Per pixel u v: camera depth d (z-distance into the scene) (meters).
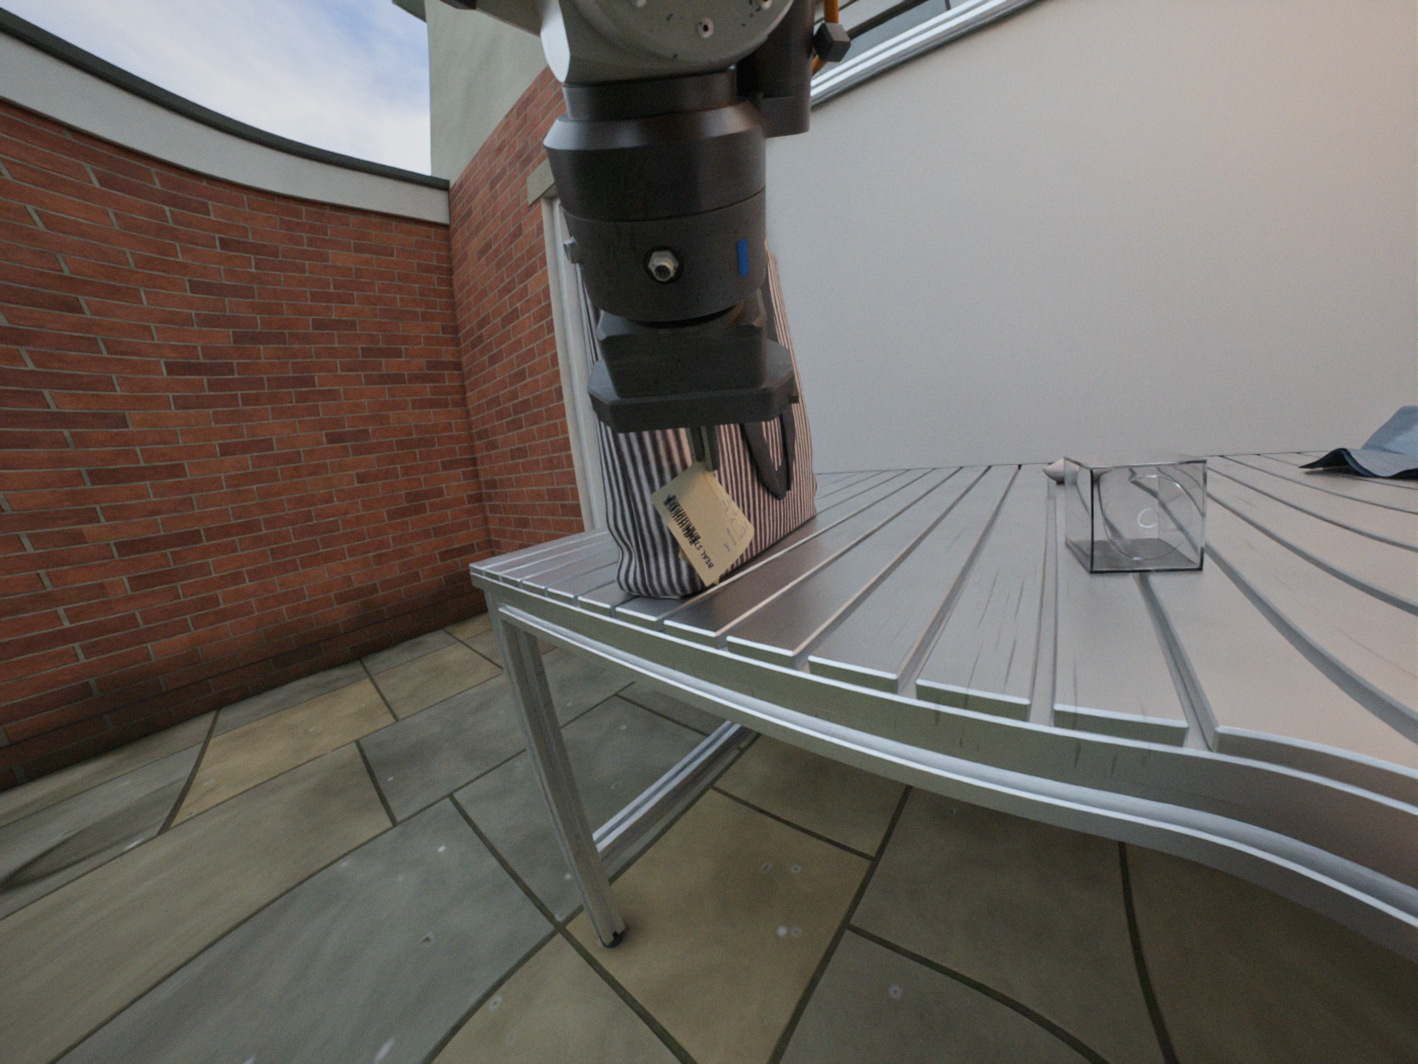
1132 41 0.571
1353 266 0.483
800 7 0.125
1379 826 0.101
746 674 0.258
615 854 0.647
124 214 1.301
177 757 1.157
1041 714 0.168
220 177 1.454
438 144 2.321
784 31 0.130
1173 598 0.215
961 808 0.842
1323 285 0.502
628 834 0.672
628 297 0.167
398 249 2.103
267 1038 0.527
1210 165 0.551
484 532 2.526
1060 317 0.747
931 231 0.856
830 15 0.135
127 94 1.316
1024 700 0.164
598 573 0.439
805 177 0.999
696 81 0.122
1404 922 0.109
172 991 0.602
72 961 0.681
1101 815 0.156
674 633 0.294
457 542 2.392
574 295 1.788
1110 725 0.143
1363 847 0.109
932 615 0.255
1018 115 0.706
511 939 0.633
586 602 0.362
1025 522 0.421
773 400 0.237
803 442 0.551
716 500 0.301
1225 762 0.120
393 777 1.070
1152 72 0.566
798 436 0.535
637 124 0.122
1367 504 0.293
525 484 2.138
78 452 1.220
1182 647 0.171
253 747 1.184
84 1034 0.590
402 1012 0.526
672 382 0.222
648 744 1.204
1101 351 0.716
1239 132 0.522
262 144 1.545
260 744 1.200
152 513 1.329
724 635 0.276
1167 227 0.609
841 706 0.219
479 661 1.832
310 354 1.787
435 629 2.258
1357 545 0.225
